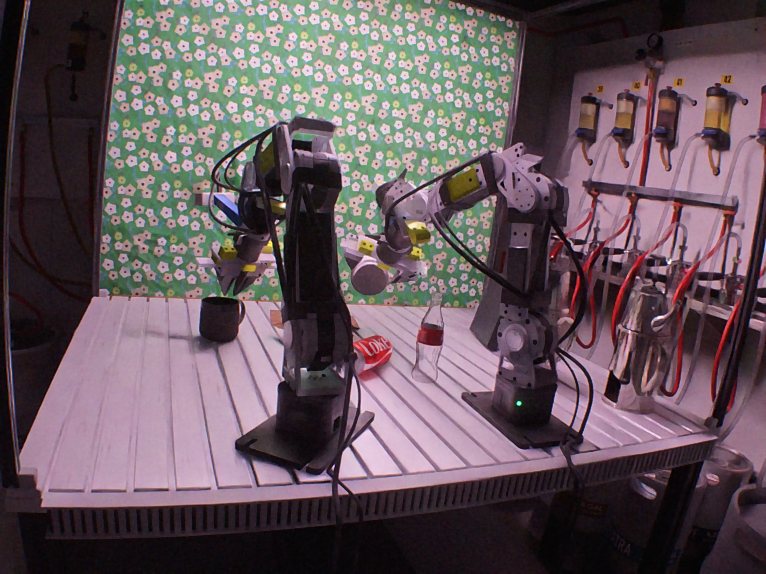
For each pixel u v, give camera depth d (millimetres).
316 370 783
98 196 1303
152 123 1327
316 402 739
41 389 1617
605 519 1500
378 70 1517
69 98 1647
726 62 1446
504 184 980
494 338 1339
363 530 1372
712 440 939
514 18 1615
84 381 846
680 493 1014
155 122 1329
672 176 1664
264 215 1038
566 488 806
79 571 1429
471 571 1398
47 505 524
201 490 616
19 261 1801
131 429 734
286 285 774
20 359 1532
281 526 636
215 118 1385
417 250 1218
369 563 1243
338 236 1587
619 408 1036
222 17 1327
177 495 597
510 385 900
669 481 1044
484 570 1407
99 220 1313
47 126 1641
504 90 1679
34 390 1590
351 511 668
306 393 740
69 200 1827
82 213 1855
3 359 504
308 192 755
